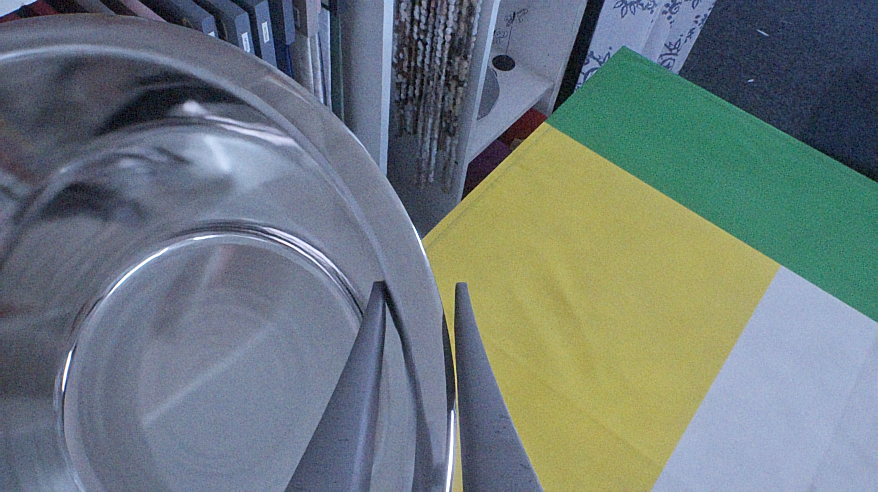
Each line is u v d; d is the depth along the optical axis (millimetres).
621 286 611
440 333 195
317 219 268
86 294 339
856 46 2416
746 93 2206
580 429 529
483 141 1415
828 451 541
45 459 323
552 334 575
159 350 339
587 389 549
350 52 921
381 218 201
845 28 2472
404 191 1586
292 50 827
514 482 133
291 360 330
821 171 723
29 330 321
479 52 1138
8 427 312
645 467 518
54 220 300
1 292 303
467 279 598
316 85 860
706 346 584
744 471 524
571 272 614
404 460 194
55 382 336
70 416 338
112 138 269
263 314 335
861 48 2412
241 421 329
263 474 324
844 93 2258
